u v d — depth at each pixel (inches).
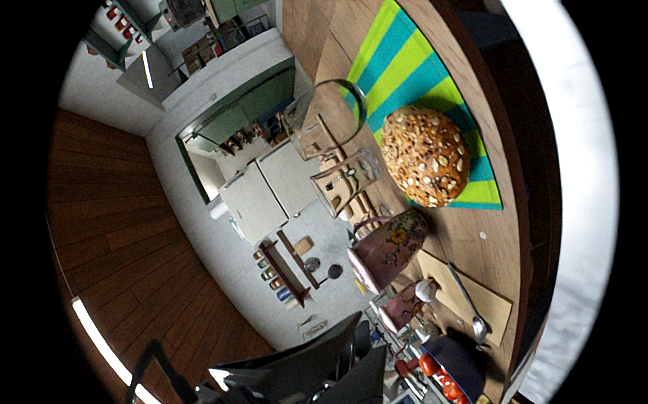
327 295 95.23
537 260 18.59
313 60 73.38
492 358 9.17
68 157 17.03
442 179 5.53
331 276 92.32
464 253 8.88
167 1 19.73
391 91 7.82
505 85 14.64
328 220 94.02
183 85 71.26
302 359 2.47
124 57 27.65
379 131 10.72
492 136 4.55
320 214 93.00
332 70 11.33
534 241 18.67
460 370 9.97
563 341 2.14
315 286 91.66
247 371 2.33
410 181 6.69
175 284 52.76
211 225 80.50
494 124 4.28
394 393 24.08
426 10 3.91
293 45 80.28
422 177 6.07
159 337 31.69
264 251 81.95
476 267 8.25
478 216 6.80
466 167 5.31
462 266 9.56
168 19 24.29
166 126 71.99
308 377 2.29
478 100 4.39
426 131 5.40
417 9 4.13
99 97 27.58
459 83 4.69
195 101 75.61
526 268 5.40
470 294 9.50
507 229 5.38
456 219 8.40
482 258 7.51
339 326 4.19
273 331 88.74
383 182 14.30
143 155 63.77
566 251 2.38
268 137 172.58
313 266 89.68
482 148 5.08
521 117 14.63
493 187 5.31
